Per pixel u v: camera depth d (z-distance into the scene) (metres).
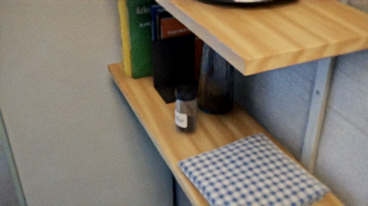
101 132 1.371
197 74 1.092
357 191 0.696
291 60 0.489
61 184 1.408
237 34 0.521
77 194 1.456
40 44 1.151
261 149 0.804
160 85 1.055
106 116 1.349
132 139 1.436
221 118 0.935
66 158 1.366
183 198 1.592
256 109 0.942
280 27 0.539
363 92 0.636
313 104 0.733
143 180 1.548
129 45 1.049
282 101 0.840
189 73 1.073
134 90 1.040
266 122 0.914
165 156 0.833
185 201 1.577
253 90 0.936
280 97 0.844
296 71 0.777
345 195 0.726
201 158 0.788
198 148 0.846
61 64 1.203
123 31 1.033
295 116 0.811
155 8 0.991
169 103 0.989
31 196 1.383
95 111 1.324
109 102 1.328
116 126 1.383
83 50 1.209
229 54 0.494
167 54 1.020
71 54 1.200
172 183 1.616
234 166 0.764
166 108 0.971
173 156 0.825
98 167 1.436
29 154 1.304
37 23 1.120
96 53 1.229
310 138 0.762
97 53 1.231
